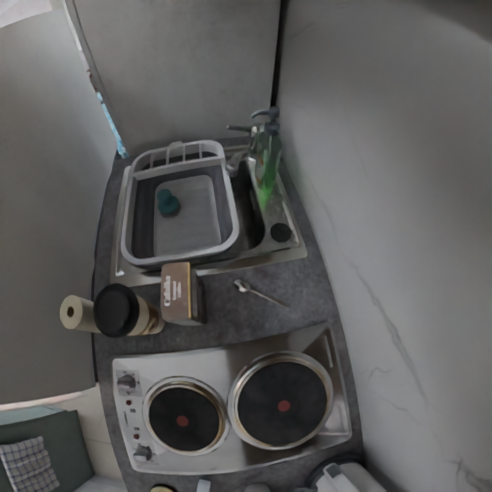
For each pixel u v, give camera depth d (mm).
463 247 127
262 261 457
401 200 209
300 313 414
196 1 240
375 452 234
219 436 294
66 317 237
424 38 81
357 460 247
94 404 916
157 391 325
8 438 268
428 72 103
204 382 347
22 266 272
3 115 177
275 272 452
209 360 367
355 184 301
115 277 435
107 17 209
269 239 486
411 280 209
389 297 255
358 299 341
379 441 233
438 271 164
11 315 214
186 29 304
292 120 474
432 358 163
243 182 680
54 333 321
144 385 337
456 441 82
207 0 243
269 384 334
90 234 567
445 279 154
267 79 473
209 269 448
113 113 460
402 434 181
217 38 342
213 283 440
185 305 274
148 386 337
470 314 117
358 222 314
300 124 438
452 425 100
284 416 307
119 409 306
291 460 271
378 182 245
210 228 574
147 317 304
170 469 255
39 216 328
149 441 283
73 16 164
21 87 199
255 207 572
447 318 148
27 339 237
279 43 406
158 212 596
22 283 264
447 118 109
